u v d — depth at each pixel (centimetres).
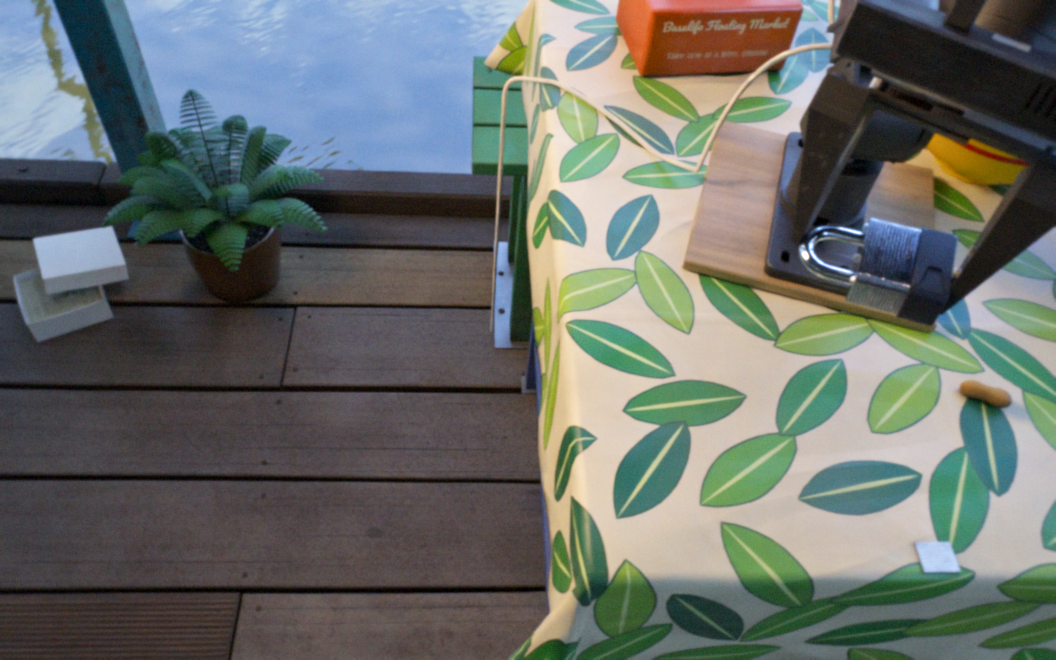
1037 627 57.3
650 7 80.0
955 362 63.8
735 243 68.9
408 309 160.0
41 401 141.4
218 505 131.5
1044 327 66.7
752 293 66.9
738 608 53.8
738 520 53.9
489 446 142.0
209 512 130.6
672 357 62.1
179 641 117.9
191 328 153.7
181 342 151.5
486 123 127.4
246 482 134.4
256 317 156.4
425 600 124.2
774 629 56.8
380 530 130.8
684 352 62.5
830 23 63.8
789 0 82.3
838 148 44.2
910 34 36.5
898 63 37.3
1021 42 36.7
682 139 79.2
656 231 70.8
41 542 125.6
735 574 51.6
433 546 129.7
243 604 121.9
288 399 145.2
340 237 171.2
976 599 54.2
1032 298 68.8
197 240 150.0
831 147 44.4
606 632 55.5
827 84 43.4
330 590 125.0
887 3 37.3
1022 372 63.6
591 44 88.5
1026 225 40.8
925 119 45.3
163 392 144.3
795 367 62.4
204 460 136.5
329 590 125.0
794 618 55.6
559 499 60.6
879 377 62.3
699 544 52.6
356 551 128.3
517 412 146.8
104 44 136.1
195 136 147.4
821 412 59.9
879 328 65.5
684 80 85.4
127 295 157.3
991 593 53.7
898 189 74.8
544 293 73.3
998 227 41.7
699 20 80.8
